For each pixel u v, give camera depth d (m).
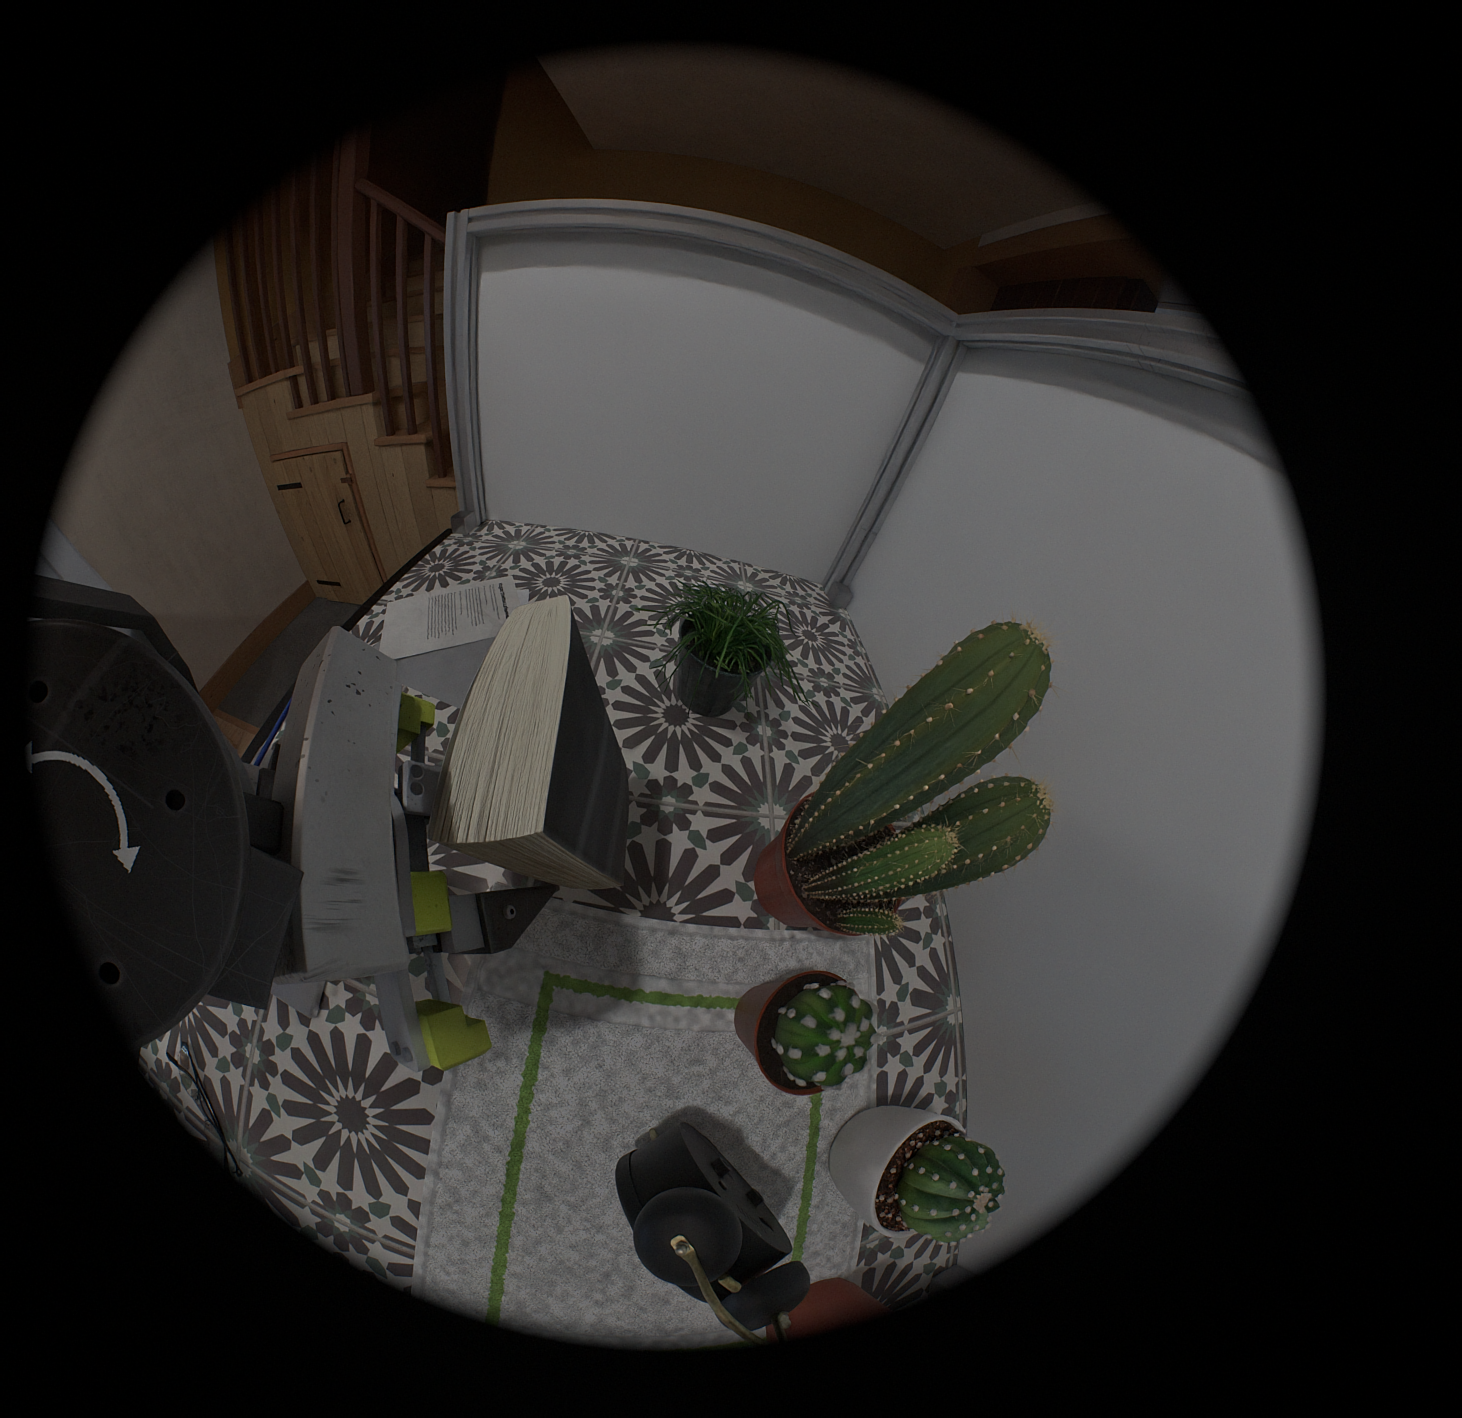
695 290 0.315
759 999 0.182
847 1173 0.095
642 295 0.323
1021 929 0.191
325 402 0.723
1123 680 0.149
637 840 0.296
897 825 0.351
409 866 0.093
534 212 0.195
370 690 0.076
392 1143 0.083
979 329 0.217
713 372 0.414
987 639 0.085
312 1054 0.103
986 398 0.270
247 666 1.087
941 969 0.241
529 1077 0.151
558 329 0.360
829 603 0.653
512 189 0.565
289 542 1.211
